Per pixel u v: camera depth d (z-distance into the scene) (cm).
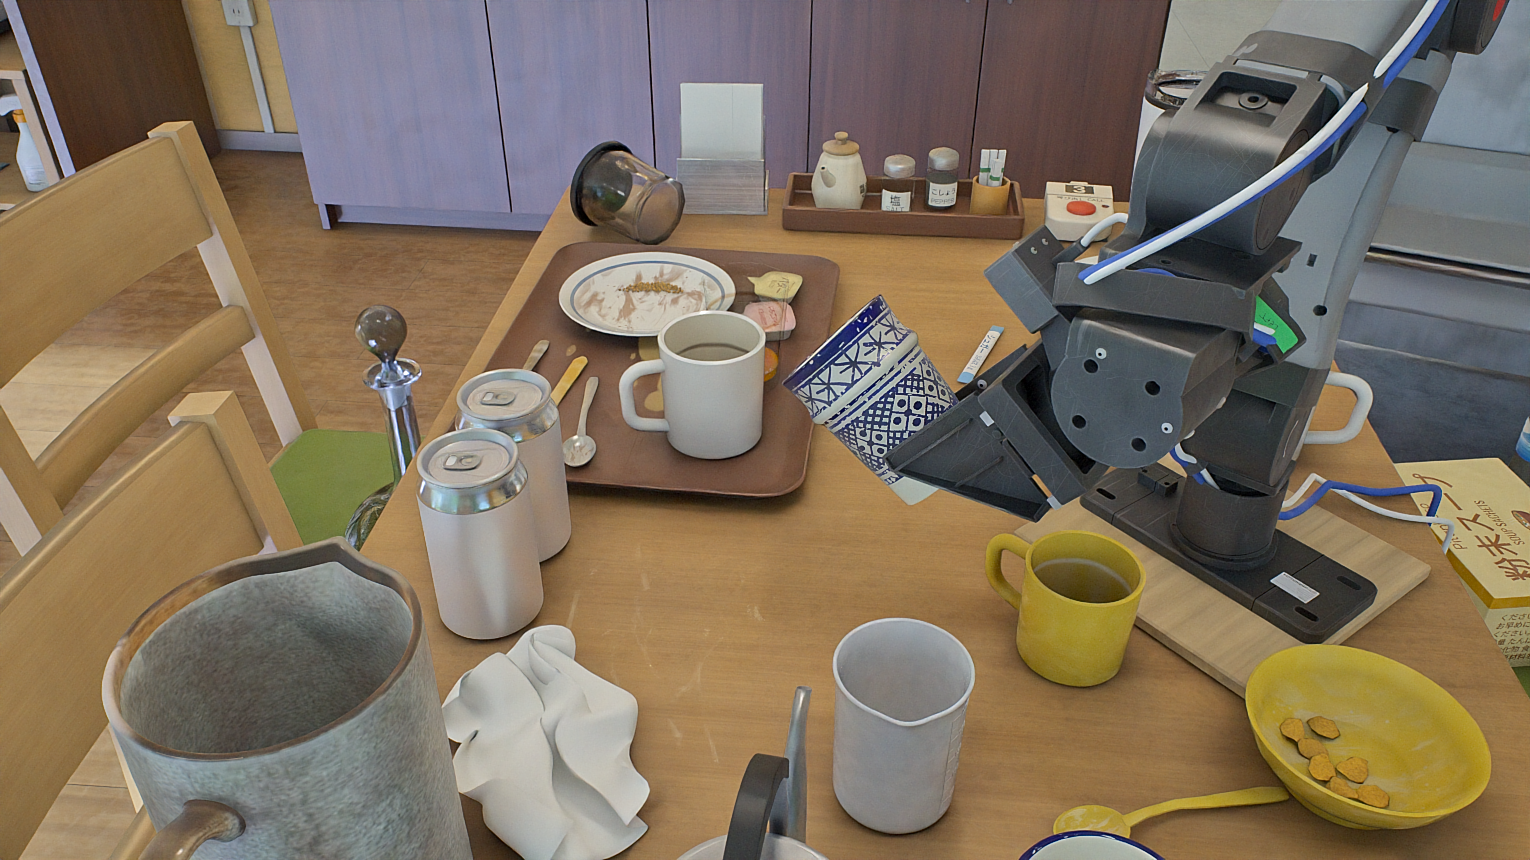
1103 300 52.7
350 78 270.3
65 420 225.7
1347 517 88.3
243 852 46.8
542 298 112.8
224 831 44.9
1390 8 56.9
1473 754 65.5
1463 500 119.9
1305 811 67.0
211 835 44.2
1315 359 71.5
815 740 70.7
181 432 83.2
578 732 67.6
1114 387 52.8
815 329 108.6
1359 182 69.8
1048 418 63.6
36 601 71.1
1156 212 55.4
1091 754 70.0
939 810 64.8
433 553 73.8
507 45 262.8
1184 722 72.1
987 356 106.7
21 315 111.0
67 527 74.7
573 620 78.9
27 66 261.5
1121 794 67.7
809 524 87.2
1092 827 65.6
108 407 121.2
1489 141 184.6
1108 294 52.7
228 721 55.7
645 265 116.5
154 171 126.1
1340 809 62.9
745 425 91.4
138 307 261.2
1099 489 87.6
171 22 308.2
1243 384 72.6
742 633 78.0
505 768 66.3
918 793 62.9
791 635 77.8
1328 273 70.9
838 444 95.5
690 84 127.9
